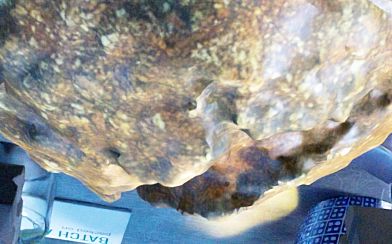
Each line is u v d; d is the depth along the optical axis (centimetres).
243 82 25.1
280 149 28.5
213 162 27.5
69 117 27.5
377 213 22.0
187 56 24.9
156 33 24.7
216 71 25.0
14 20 26.3
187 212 32.0
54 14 25.6
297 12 24.4
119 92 26.1
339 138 28.3
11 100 28.8
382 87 27.6
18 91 27.8
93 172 29.6
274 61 25.0
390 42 25.8
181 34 24.6
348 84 25.9
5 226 20.8
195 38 24.7
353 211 22.0
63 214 54.9
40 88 27.1
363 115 27.9
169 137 26.6
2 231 20.9
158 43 24.8
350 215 22.2
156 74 25.4
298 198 50.9
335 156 28.8
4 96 28.8
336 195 50.1
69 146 29.1
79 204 53.7
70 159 29.4
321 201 50.8
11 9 26.2
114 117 26.8
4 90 28.7
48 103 27.3
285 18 24.4
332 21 24.7
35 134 29.3
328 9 24.6
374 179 48.2
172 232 56.4
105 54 25.5
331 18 24.7
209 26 24.4
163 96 25.9
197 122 26.2
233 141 27.8
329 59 25.3
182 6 24.2
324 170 31.1
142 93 25.8
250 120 25.9
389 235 21.3
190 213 31.9
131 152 27.7
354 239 21.5
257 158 29.2
